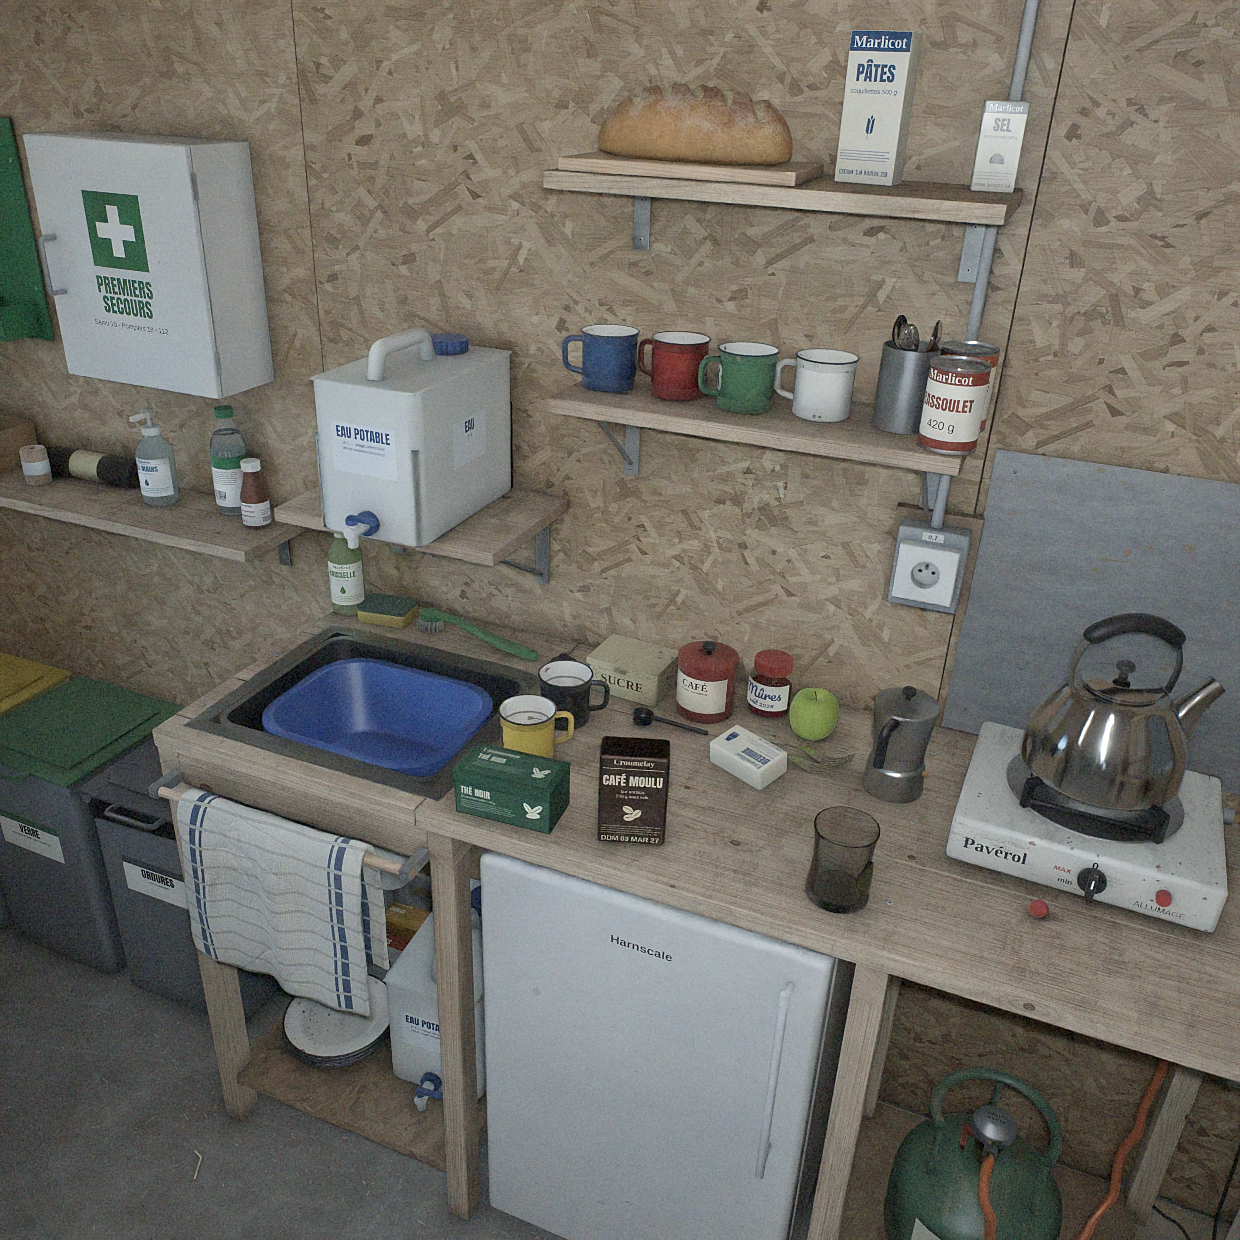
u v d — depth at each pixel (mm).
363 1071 2007
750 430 1449
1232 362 1384
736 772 1591
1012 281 1446
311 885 1560
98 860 2232
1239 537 1459
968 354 1410
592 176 1373
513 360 1783
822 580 1728
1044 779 1394
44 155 1799
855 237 1500
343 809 1568
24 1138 1995
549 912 1510
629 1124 1627
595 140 1586
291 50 1715
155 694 2489
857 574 1700
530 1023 1622
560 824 1485
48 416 2259
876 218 1480
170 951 2216
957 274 1469
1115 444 1478
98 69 1868
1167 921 1354
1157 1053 1198
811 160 1482
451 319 1798
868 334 1546
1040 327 1455
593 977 1529
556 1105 1677
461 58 1614
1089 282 1411
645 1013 1517
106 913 2285
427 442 1577
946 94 1388
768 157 1343
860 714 1769
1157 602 1534
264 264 1897
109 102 1887
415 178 1721
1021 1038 1936
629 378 1582
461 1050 1695
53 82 1915
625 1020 1539
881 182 1365
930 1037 2015
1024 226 1414
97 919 2279
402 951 2115
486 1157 1992
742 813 1521
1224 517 1456
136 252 1805
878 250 1495
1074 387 1469
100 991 2311
